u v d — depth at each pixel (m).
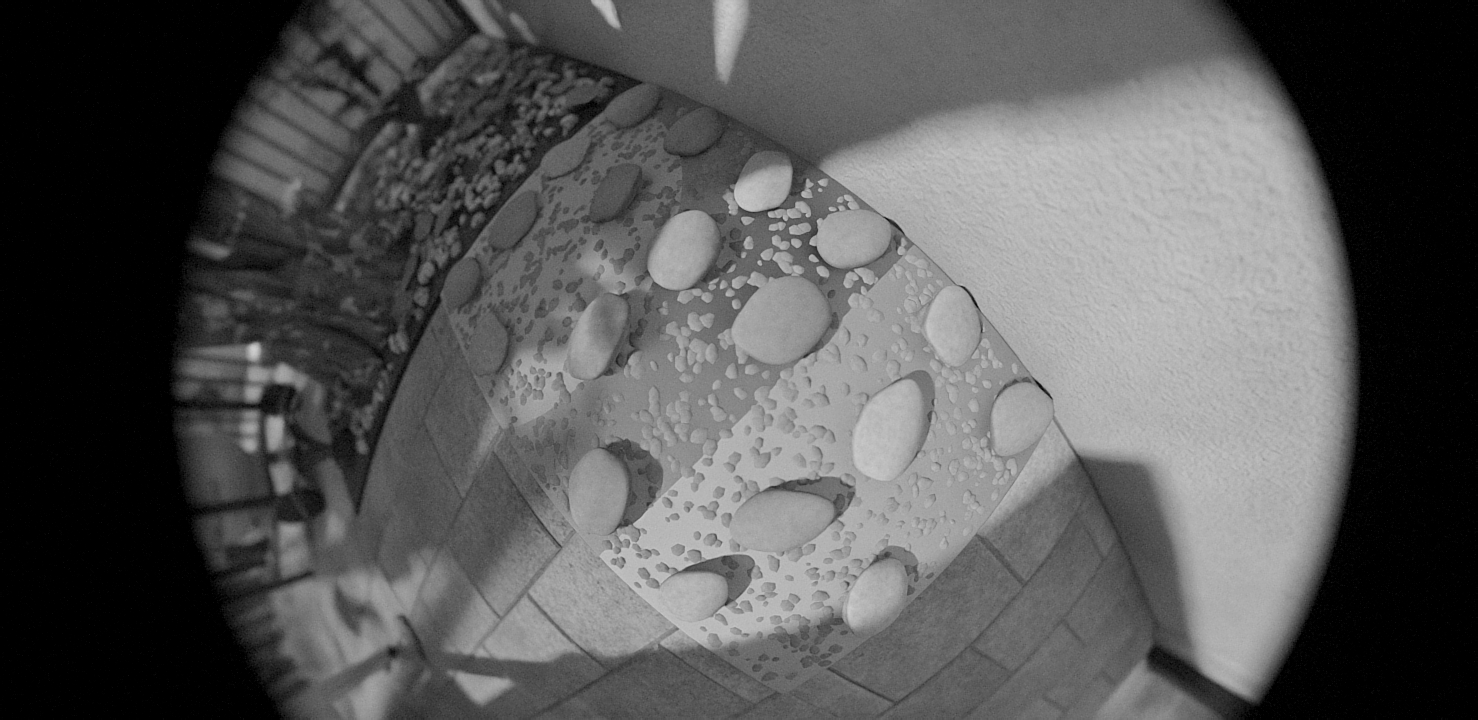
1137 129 0.055
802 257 0.287
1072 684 0.217
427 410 0.299
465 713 0.233
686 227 0.260
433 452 0.289
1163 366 0.113
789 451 0.271
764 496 0.252
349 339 0.240
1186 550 0.130
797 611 0.254
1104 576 0.241
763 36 0.171
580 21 0.246
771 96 0.240
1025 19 0.057
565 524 0.278
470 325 0.292
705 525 0.266
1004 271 0.215
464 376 0.298
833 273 0.285
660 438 0.275
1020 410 0.240
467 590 0.268
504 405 0.281
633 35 0.240
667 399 0.278
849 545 0.260
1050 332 0.210
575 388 0.281
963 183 0.182
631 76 0.339
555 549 0.274
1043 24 0.053
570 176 0.309
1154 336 0.111
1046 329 0.213
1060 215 0.132
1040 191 0.132
